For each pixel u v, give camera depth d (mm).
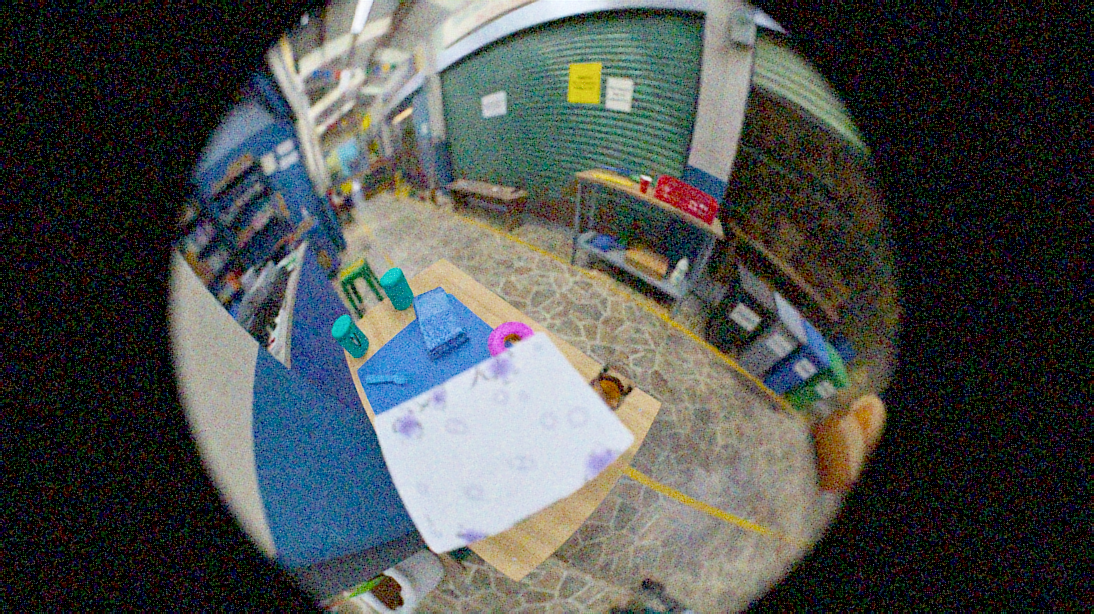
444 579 242
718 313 1235
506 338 471
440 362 445
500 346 437
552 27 667
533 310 1598
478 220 2616
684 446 862
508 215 2203
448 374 427
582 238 1809
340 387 588
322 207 1791
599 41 654
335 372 622
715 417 935
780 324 723
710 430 885
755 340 990
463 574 386
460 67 1386
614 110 1117
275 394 107
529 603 273
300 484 61
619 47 629
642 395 391
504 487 181
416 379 412
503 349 434
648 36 432
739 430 812
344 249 2486
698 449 822
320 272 1069
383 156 4622
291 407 129
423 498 153
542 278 1830
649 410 366
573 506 249
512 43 935
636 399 386
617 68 798
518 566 159
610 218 1886
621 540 536
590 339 1426
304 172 1265
